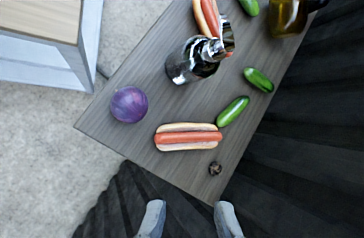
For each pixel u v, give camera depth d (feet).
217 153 1.305
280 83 1.632
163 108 1.128
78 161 3.651
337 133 1.044
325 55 1.453
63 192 3.557
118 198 2.857
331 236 0.772
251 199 1.141
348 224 0.796
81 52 1.084
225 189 1.347
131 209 2.438
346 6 1.541
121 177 3.567
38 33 0.816
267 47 1.490
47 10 0.828
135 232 2.034
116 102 0.868
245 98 1.290
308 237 0.825
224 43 0.725
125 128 1.035
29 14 0.803
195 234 1.309
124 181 3.299
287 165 1.110
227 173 1.347
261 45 1.461
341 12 1.578
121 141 1.028
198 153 1.239
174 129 1.069
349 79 1.184
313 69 1.382
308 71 1.408
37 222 3.405
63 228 3.576
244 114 1.402
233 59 1.345
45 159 3.424
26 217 3.337
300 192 1.009
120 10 3.915
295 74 1.498
